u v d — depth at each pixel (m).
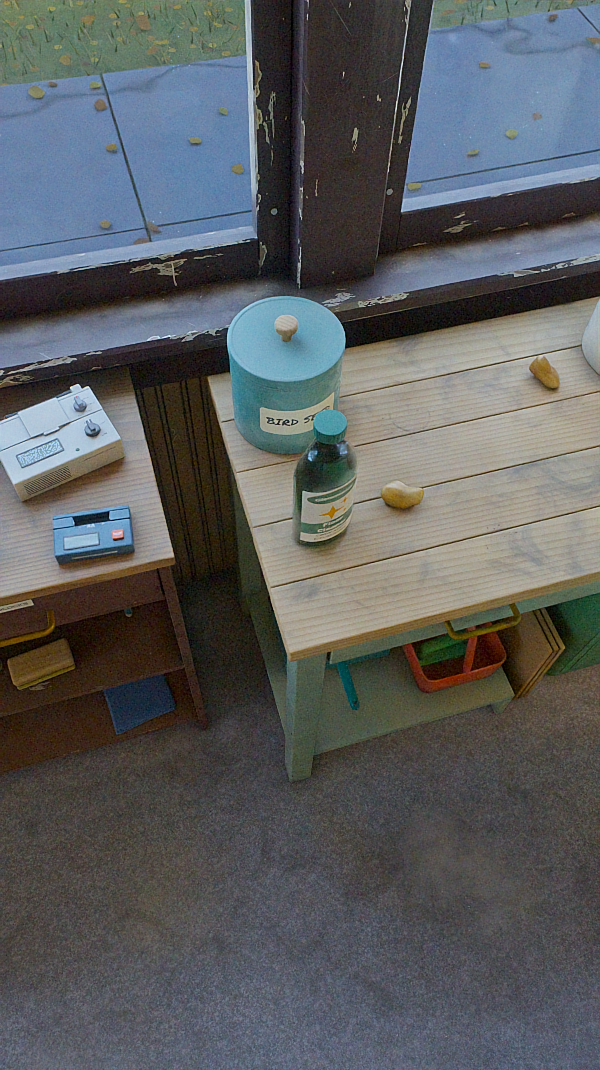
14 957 1.607
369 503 1.197
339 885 1.688
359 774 1.811
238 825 1.747
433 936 1.643
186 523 1.830
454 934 1.646
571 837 1.752
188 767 1.811
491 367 1.351
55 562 1.130
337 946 1.629
